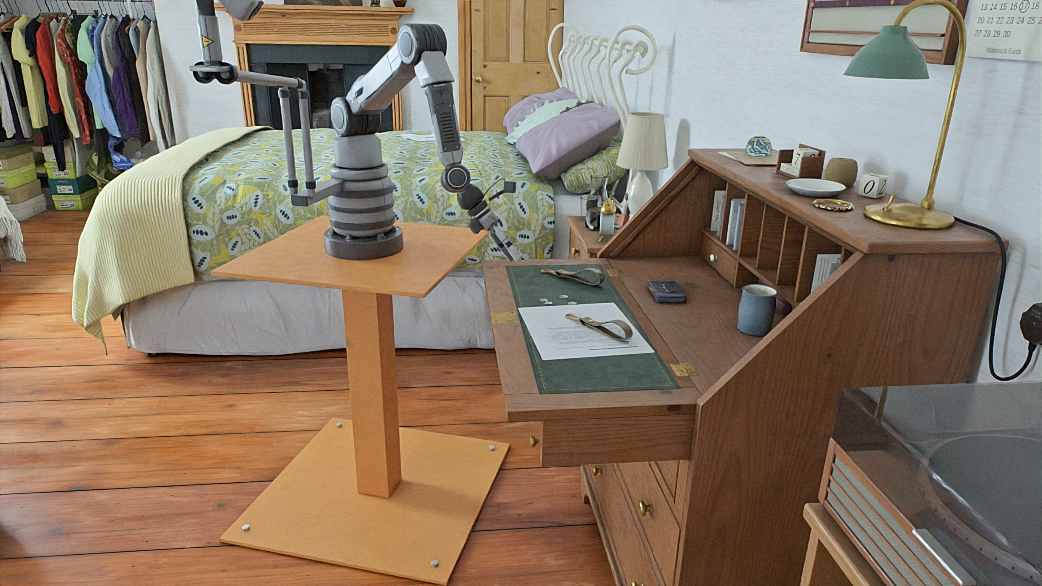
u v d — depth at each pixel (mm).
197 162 2931
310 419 2513
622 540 1671
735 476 1184
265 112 5034
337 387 2733
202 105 4989
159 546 1900
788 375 1123
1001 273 1059
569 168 2925
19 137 4879
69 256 4137
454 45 5027
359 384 1967
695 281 1695
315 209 2742
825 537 835
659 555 1375
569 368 1257
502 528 1993
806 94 1709
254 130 4092
